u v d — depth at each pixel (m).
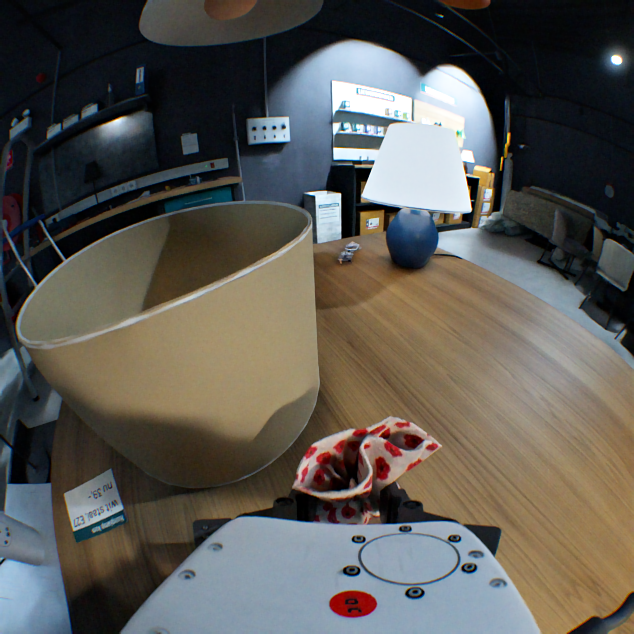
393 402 0.275
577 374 0.267
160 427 0.121
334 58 1.698
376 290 0.488
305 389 0.227
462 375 0.300
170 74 1.163
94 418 0.105
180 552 0.128
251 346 0.138
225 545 0.053
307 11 0.188
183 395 0.118
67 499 0.121
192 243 0.333
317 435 0.244
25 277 1.217
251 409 0.161
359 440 0.122
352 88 1.985
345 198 2.467
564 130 2.286
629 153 1.097
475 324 0.389
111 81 0.857
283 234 0.292
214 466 0.168
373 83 2.039
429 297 0.464
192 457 0.150
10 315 0.626
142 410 0.108
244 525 0.068
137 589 0.073
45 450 0.584
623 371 0.239
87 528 0.106
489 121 3.077
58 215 1.226
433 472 0.200
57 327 0.162
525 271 2.268
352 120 2.222
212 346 0.117
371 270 0.565
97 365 0.084
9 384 0.865
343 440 0.118
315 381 0.263
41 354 0.070
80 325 0.208
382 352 0.345
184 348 0.106
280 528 0.069
